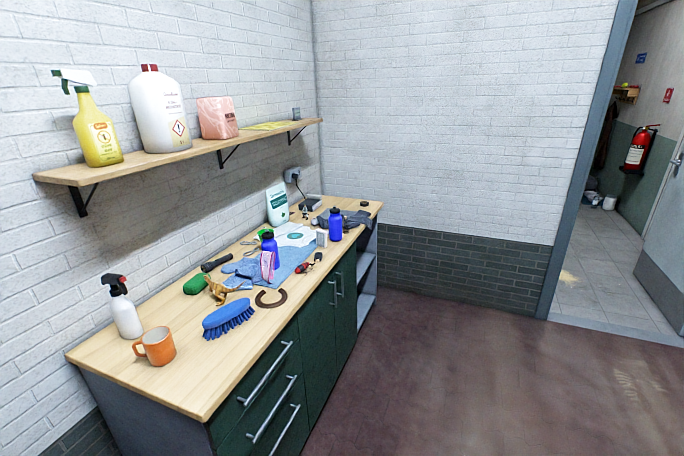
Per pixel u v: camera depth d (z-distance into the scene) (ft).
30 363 3.268
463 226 7.897
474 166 7.266
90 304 3.728
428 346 7.343
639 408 5.842
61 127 3.250
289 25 6.596
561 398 6.068
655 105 12.186
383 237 8.871
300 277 4.744
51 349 3.423
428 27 6.569
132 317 3.592
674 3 11.862
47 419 3.474
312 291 4.556
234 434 3.381
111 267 3.895
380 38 6.983
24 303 3.159
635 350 7.059
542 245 7.368
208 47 4.796
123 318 3.548
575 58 5.889
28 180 3.064
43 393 3.408
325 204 7.529
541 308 7.907
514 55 6.212
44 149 3.146
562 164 6.607
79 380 3.725
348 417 5.852
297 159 7.578
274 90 6.416
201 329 3.796
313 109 7.973
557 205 6.934
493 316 8.194
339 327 6.026
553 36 5.886
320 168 8.754
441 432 5.554
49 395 3.462
